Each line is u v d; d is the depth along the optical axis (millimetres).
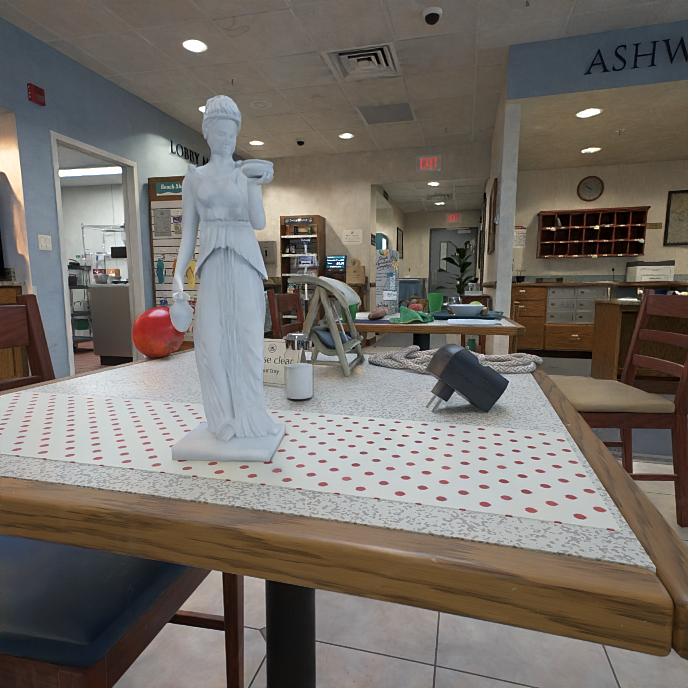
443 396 545
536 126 4416
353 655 1160
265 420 432
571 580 241
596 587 237
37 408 568
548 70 3685
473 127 5642
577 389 1870
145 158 4885
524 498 329
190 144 5653
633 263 5646
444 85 4449
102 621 601
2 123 3546
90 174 6712
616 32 3548
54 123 3831
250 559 288
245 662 1140
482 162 6237
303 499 328
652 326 4108
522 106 3921
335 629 1244
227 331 413
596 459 404
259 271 415
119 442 445
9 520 338
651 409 1705
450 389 545
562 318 5707
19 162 3552
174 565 729
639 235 5806
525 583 245
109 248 7850
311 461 395
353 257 6827
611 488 349
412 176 6482
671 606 229
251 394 426
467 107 4998
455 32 3542
